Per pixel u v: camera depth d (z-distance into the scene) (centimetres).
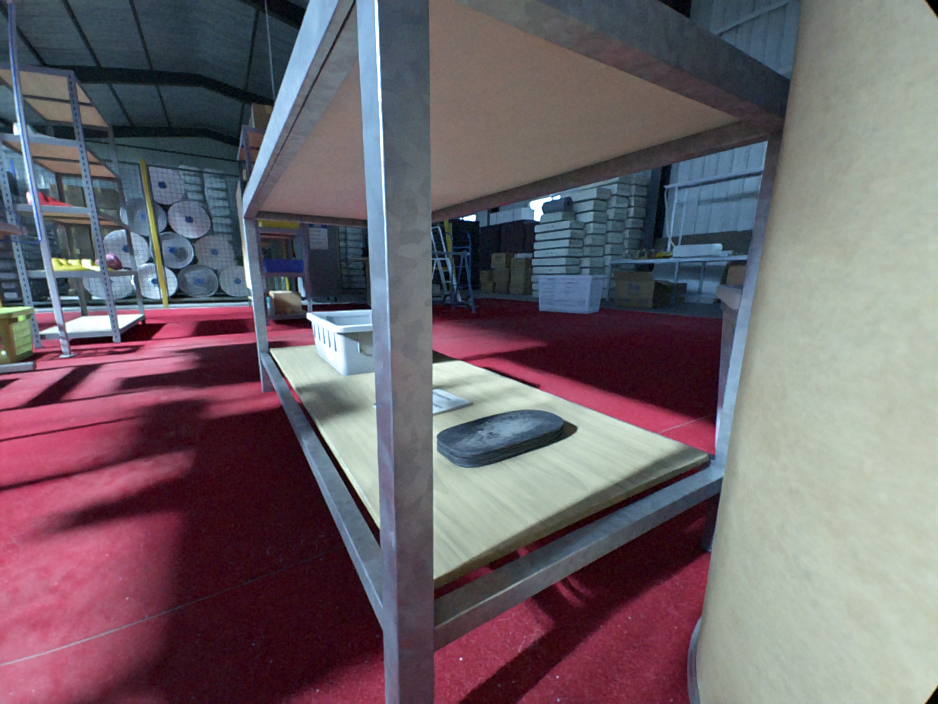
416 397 32.0
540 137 70.6
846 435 28.3
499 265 987.2
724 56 44.9
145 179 510.0
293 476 101.2
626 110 59.4
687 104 57.5
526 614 61.0
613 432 81.5
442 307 591.7
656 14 38.1
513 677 51.8
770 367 36.2
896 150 24.9
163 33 971.7
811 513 31.0
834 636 29.1
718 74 44.9
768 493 35.6
